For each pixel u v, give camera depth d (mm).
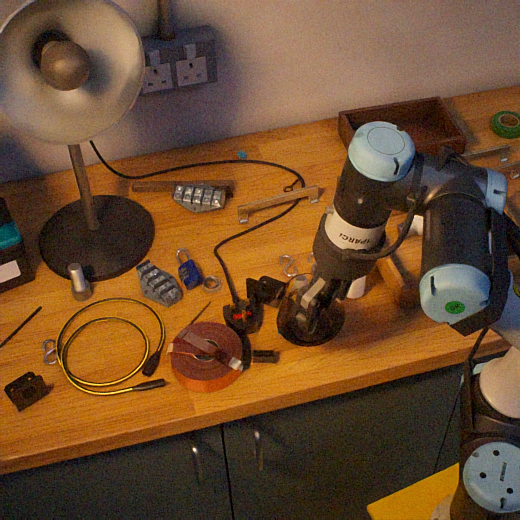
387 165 731
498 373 968
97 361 1128
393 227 1285
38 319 1183
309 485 1367
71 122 1009
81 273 1174
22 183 1394
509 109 1499
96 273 1223
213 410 1069
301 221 1307
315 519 1488
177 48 1245
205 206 1320
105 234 1263
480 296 670
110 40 998
